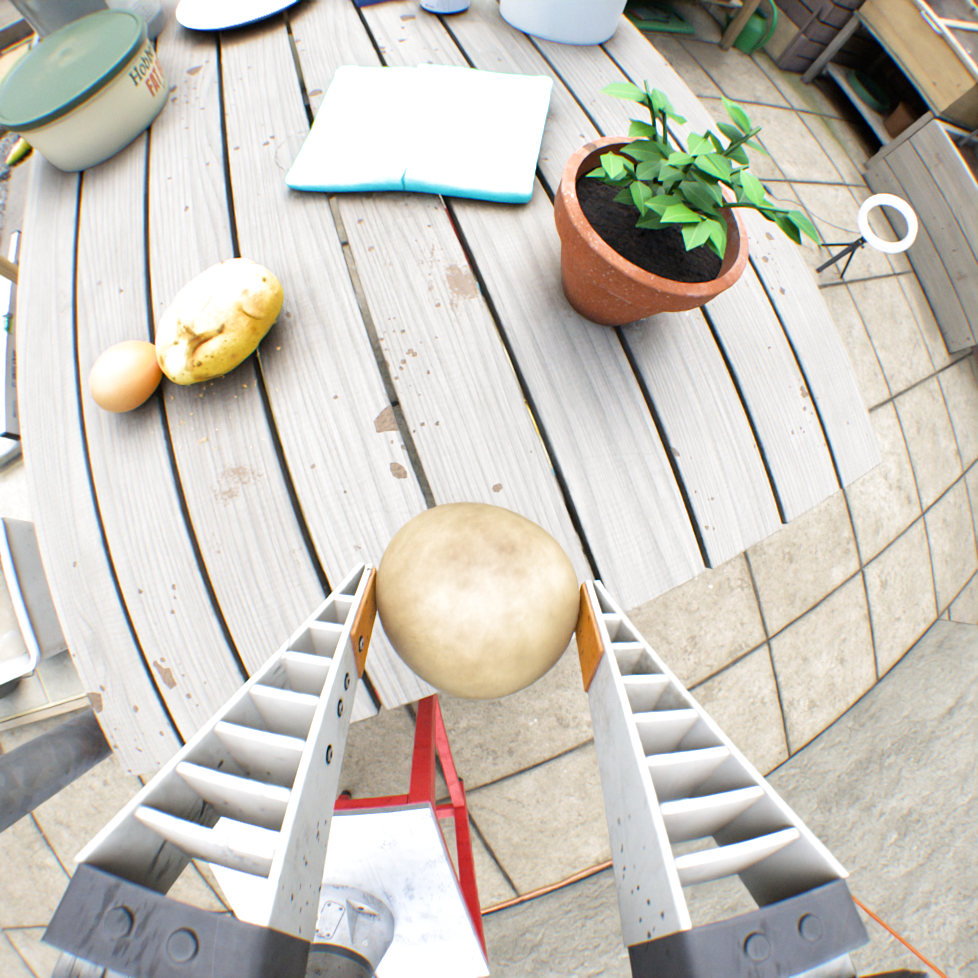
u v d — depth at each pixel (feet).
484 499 0.888
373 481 0.857
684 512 0.953
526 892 3.013
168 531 0.776
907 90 3.997
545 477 0.910
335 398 0.857
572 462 0.921
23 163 2.404
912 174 3.779
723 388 0.996
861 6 3.105
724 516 0.969
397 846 1.253
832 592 3.737
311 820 0.195
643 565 0.928
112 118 0.684
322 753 0.230
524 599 0.330
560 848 3.103
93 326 0.765
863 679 3.745
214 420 0.811
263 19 0.894
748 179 0.507
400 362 0.883
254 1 0.874
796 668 3.588
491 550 0.335
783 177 4.151
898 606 3.899
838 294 4.082
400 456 0.869
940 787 2.096
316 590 0.822
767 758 3.472
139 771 0.699
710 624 3.466
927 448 4.177
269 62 0.886
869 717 3.389
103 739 0.714
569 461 0.921
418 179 0.860
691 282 0.705
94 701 0.696
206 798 0.194
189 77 0.840
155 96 0.763
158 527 0.772
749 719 3.464
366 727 2.976
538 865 3.058
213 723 0.209
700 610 3.459
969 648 3.216
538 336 0.933
